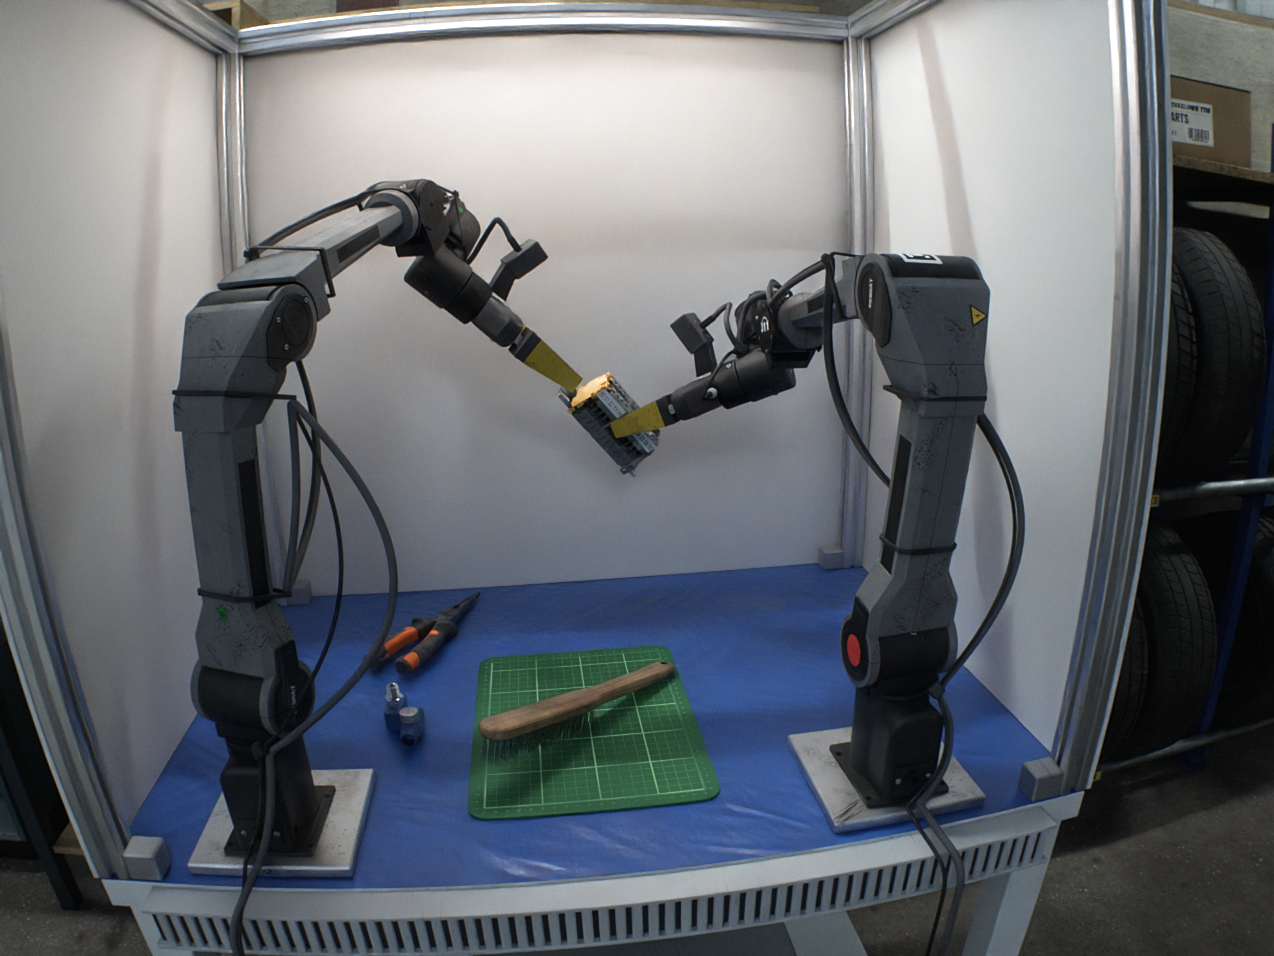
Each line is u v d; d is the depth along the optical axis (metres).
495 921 0.566
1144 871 1.498
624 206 1.040
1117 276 0.546
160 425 0.776
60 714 0.507
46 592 0.501
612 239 1.050
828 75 1.022
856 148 1.025
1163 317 0.534
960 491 0.589
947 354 0.552
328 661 0.941
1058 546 0.700
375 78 0.953
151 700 0.705
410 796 0.694
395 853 0.619
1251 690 1.669
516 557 1.151
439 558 1.137
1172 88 1.420
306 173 0.974
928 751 0.640
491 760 0.747
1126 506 0.571
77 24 0.554
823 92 1.028
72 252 0.588
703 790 0.697
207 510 0.555
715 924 0.589
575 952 0.930
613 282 1.066
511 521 1.136
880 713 0.653
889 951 1.408
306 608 1.089
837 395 0.716
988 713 0.790
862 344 1.107
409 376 1.064
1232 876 1.420
